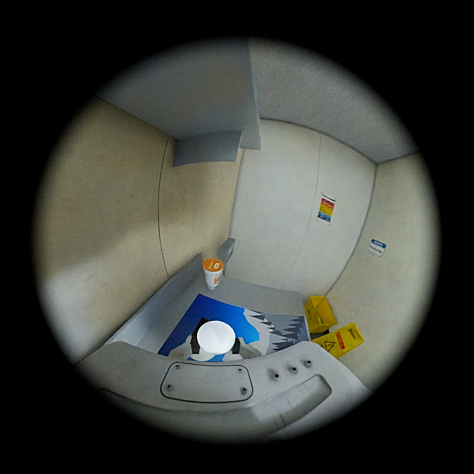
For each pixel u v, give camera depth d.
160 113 0.069
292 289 1.192
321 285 1.061
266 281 1.238
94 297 0.066
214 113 0.096
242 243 1.138
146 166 0.143
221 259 0.774
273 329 0.276
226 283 0.497
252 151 0.767
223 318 0.312
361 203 0.573
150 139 0.112
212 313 0.324
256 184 0.892
